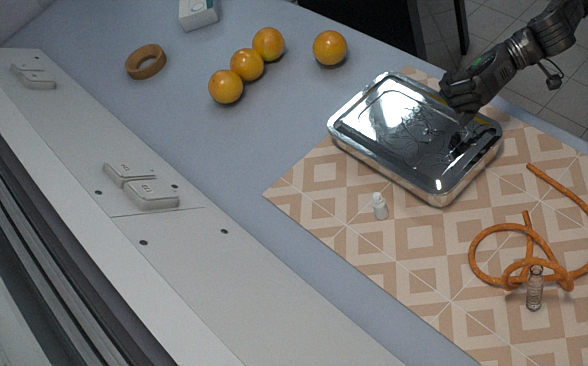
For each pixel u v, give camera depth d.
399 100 1.213
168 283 0.965
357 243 1.110
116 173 1.209
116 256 1.007
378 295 1.039
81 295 0.959
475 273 0.998
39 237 1.069
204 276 1.010
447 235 1.066
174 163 1.376
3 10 1.976
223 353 0.852
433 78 1.303
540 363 0.882
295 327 0.956
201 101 1.479
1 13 1.976
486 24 2.683
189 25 1.668
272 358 0.870
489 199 1.084
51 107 1.471
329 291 1.071
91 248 1.035
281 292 1.035
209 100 1.473
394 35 1.867
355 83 1.365
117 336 0.950
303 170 1.251
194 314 0.913
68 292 0.961
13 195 1.164
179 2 1.701
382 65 1.376
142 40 1.729
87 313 0.929
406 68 1.345
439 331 0.965
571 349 0.878
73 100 1.556
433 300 1.001
